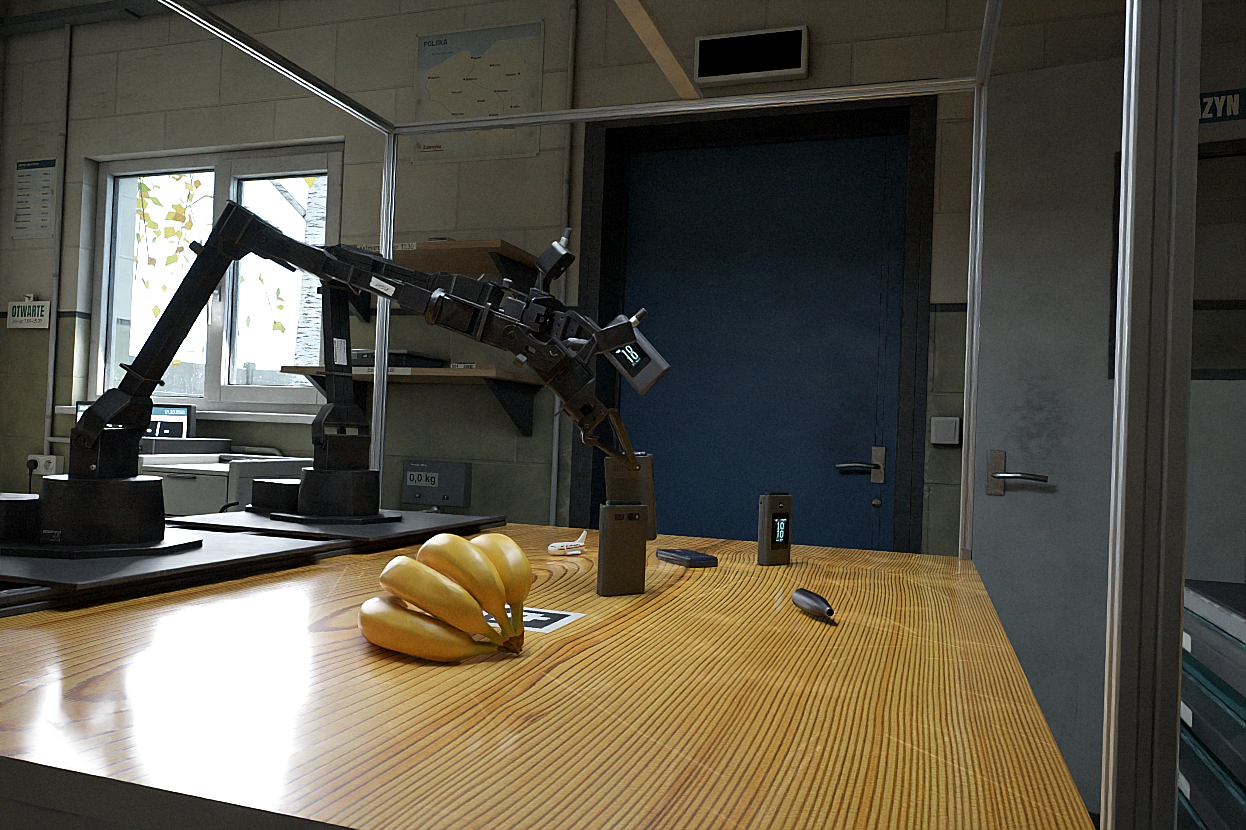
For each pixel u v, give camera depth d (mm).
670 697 625
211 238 1043
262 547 1104
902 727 578
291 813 414
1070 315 2146
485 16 2910
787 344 2774
